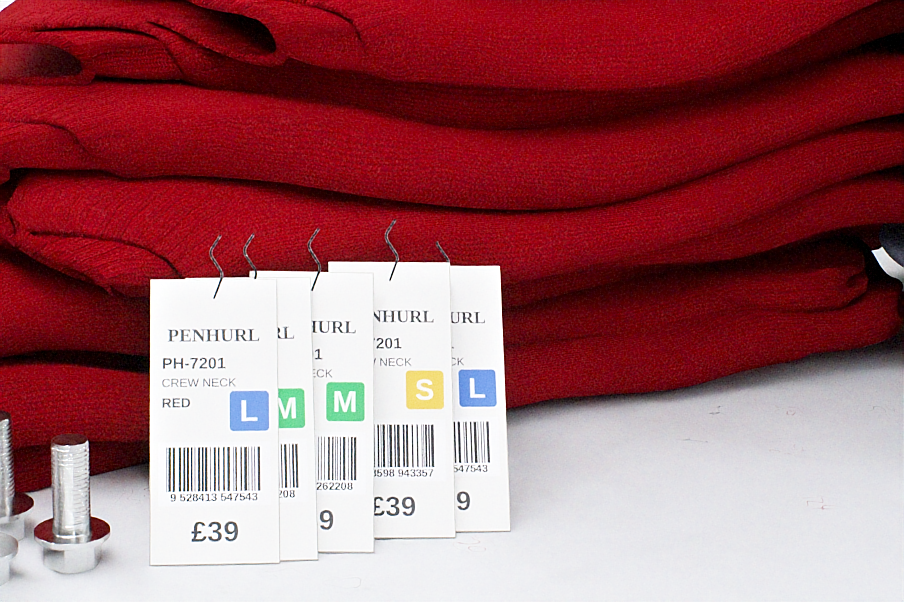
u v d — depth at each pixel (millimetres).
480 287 1022
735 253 1141
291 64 1025
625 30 1040
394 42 1000
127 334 1006
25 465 1009
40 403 988
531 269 1057
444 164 1023
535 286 1116
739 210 1102
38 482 1015
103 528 940
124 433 999
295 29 984
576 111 1077
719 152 1089
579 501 1022
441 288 1005
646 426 1118
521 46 1023
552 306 1127
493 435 999
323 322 984
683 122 1084
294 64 1025
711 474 1058
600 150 1058
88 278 986
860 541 987
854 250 1226
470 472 993
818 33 1135
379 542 972
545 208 1061
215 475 953
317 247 1000
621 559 962
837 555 972
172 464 953
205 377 964
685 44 1048
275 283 977
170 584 925
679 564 958
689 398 1159
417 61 1012
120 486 1025
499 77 1027
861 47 1217
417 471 983
